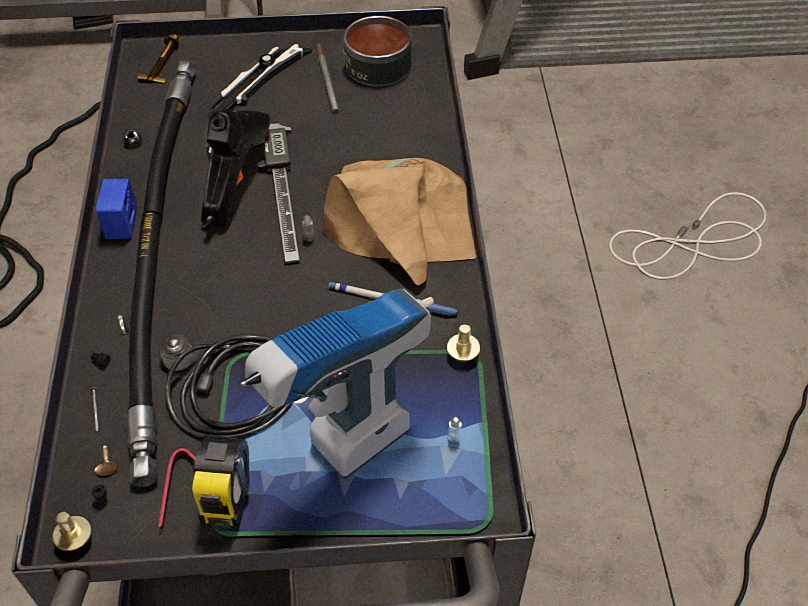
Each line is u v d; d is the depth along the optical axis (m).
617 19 2.812
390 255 1.132
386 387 0.916
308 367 0.790
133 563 0.876
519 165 2.449
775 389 2.033
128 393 1.017
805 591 1.763
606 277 2.222
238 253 1.137
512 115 2.566
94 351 1.051
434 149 1.246
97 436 0.985
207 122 1.279
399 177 1.110
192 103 1.303
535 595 1.759
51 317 2.153
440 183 1.172
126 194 1.142
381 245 1.132
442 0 2.883
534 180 2.416
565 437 1.962
